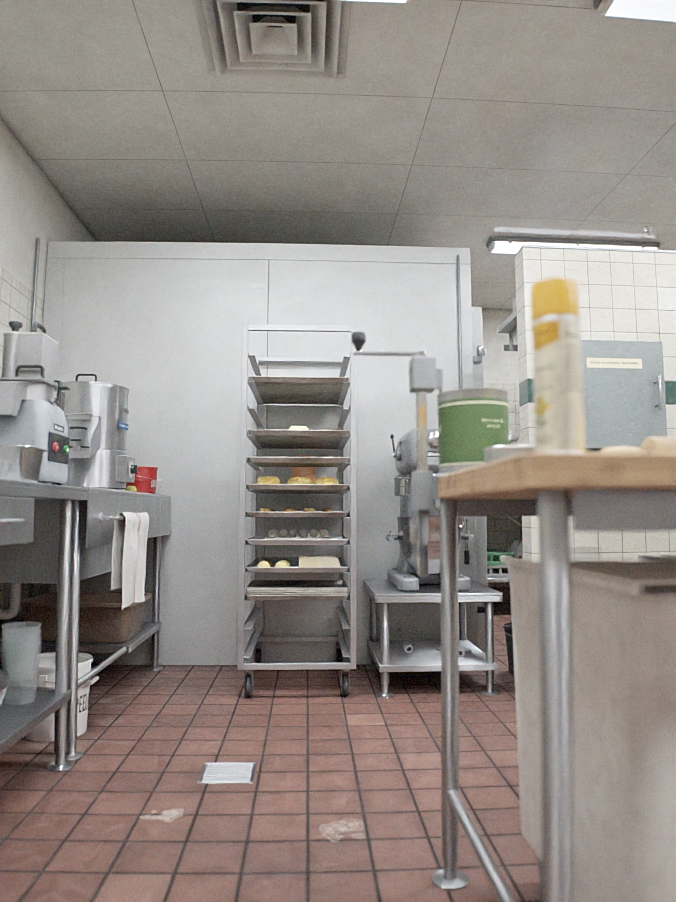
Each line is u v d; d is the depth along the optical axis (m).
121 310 3.719
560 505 0.852
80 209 4.110
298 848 1.591
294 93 2.960
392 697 2.942
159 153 3.465
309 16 2.424
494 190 3.875
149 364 3.696
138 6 2.407
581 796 1.104
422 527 1.430
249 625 2.996
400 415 3.736
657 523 0.856
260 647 3.572
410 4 2.408
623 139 3.297
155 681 3.190
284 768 2.110
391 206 4.098
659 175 3.651
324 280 3.793
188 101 3.012
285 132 3.278
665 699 0.907
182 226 4.385
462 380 3.756
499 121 3.168
